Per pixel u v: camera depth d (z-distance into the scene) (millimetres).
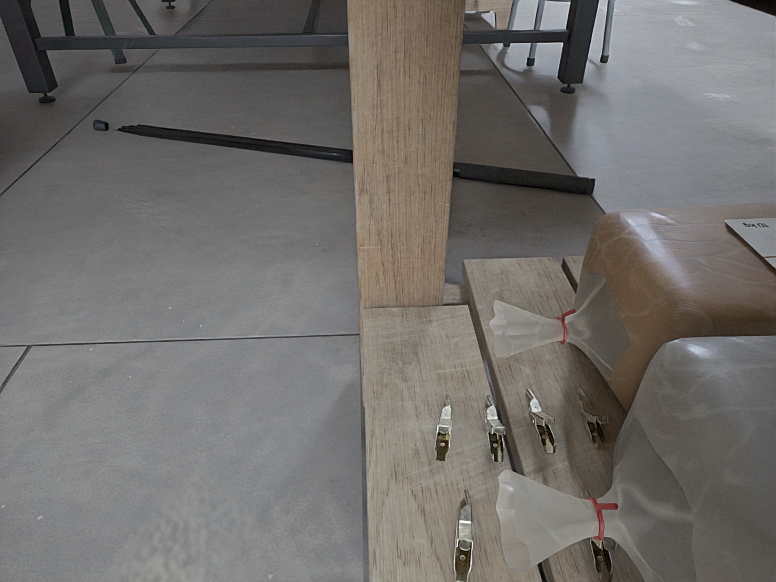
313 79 1790
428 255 560
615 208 1099
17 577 527
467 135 1406
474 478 425
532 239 1007
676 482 305
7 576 527
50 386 723
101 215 1083
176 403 699
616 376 459
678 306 397
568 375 512
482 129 1438
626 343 434
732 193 1148
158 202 1125
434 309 590
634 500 327
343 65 1919
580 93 1669
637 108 1561
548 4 2787
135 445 648
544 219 1065
